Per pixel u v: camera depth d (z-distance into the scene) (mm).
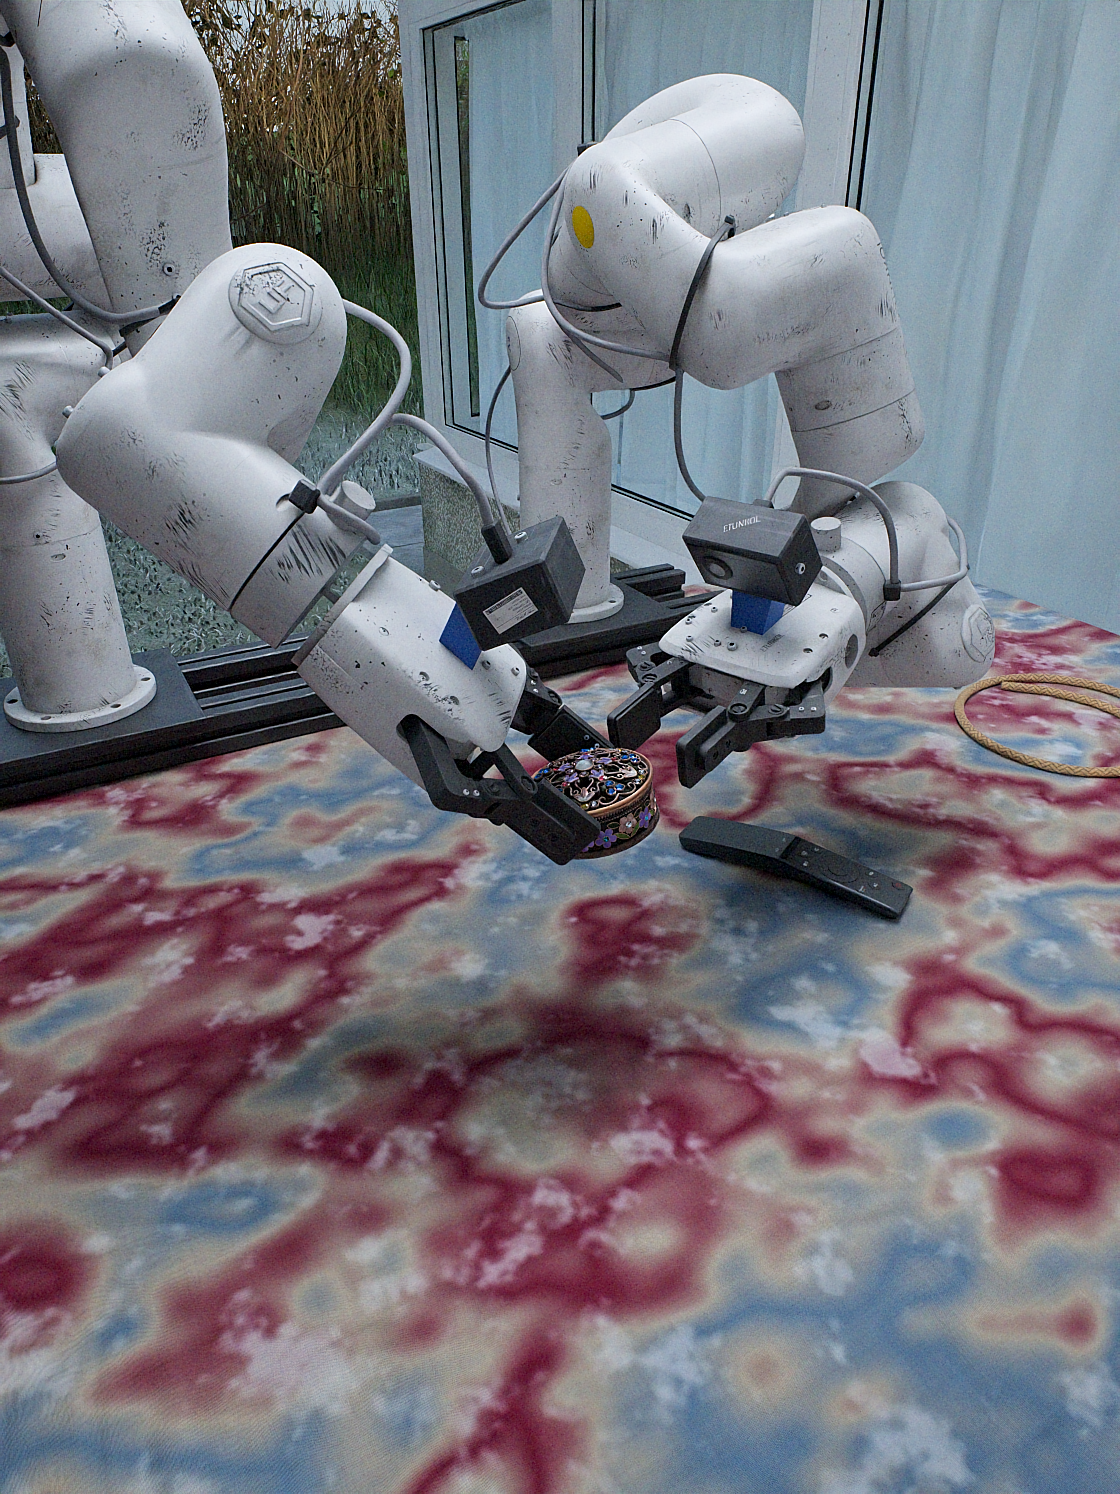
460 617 478
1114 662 1059
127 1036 589
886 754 884
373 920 684
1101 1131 524
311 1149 518
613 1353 424
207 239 548
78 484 447
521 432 983
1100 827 779
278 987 625
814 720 556
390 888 716
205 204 537
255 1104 544
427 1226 478
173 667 945
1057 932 668
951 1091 549
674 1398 407
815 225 600
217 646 3057
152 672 935
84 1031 592
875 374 628
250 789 837
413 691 461
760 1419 400
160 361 440
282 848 761
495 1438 394
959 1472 382
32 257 684
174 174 515
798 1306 442
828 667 587
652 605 1082
